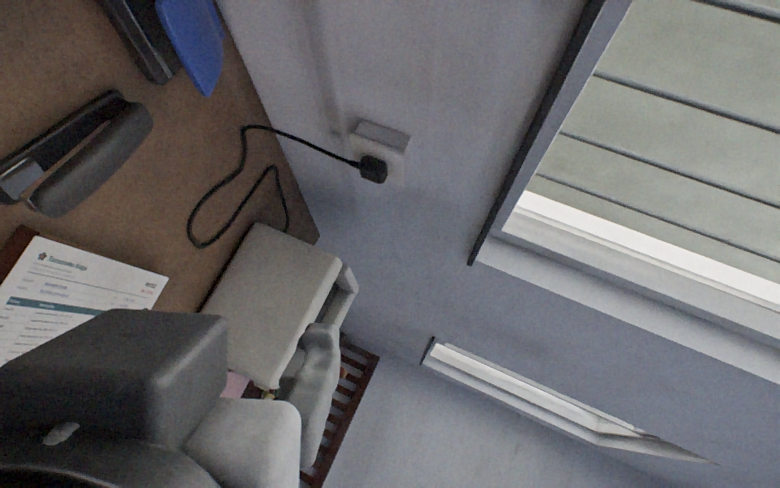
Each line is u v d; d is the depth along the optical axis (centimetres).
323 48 50.5
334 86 56.2
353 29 45.8
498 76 42.9
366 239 106.0
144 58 42.6
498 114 47.6
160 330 9.7
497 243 88.7
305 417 13.1
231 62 57.0
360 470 285.1
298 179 90.4
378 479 282.9
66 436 7.4
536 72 40.5
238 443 9.2
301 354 17.1
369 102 55.9
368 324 231.9
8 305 38.2
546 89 41.7
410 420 296.4
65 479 6.7
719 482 193.5
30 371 7.7
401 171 60.6
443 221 77.9
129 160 47.7
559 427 267.4
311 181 88.3
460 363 277.7
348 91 55.8
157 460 7.6
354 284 89.2
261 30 52.5
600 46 42.4
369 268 128.9
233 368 69.3
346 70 52.3
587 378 132.2
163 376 7.9
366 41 46.5
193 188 59.8
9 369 7.7
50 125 38.1
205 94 44.6
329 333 17.8
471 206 68.6
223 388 11.0
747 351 79.5
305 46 51.6
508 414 296.7
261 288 73.3
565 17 34.6
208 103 55.9
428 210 76.6
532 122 44.0
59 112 38.4
